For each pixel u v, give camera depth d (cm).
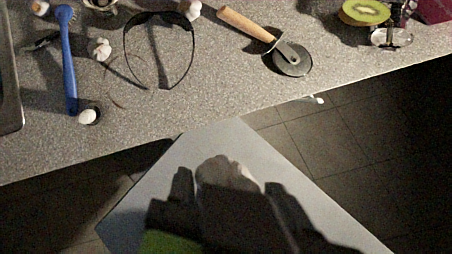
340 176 101.3
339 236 40.8
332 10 38.4
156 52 41.0
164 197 46.8
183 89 38.3
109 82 40.6
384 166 100.0
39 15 44.5
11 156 39.4
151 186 47.8
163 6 43.5
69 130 39.2
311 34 37.8
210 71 38.5
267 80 36.7
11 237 114.3
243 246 7.1
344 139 105.2
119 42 42.6
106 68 41.5
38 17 47.1
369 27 36.7
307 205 42.8
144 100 38.7
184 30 41.4
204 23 41.2
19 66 44.4
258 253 6.9
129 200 47.6
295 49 36.8
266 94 36.1
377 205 96.4
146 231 10.5
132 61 41.1
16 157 39.2
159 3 43.8
